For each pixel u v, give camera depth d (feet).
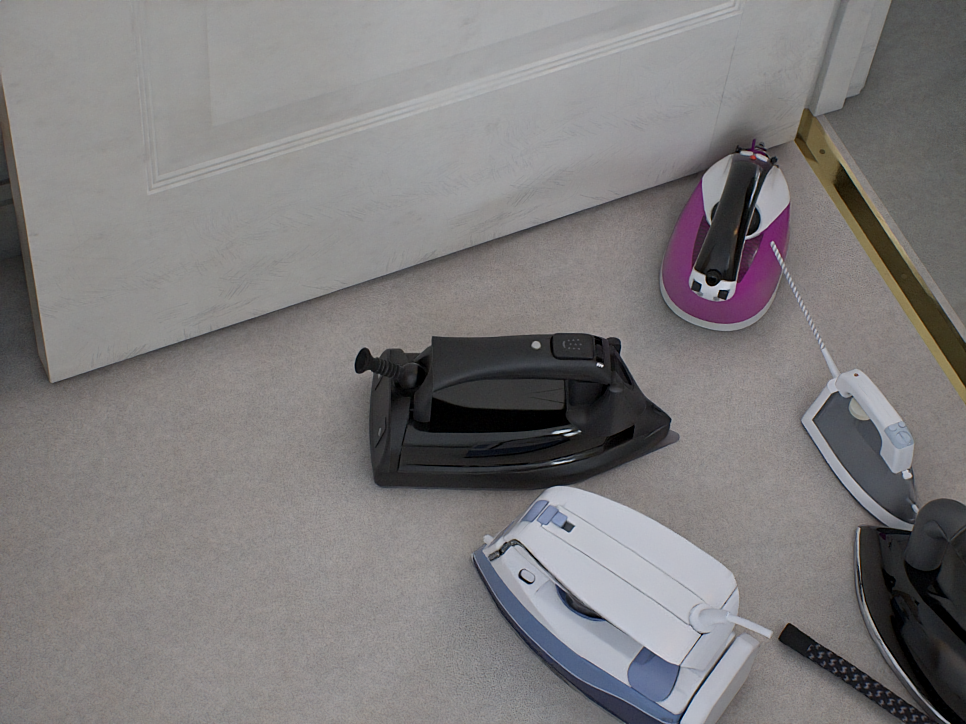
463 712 6.295
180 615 6.414
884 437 6.633
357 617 6.448
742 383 7.028
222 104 6.137
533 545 6.075
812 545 6.697
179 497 6.644
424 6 6.189
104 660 6.316
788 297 7.242
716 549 6.665
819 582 6.624
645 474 6.804
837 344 7.143
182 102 6.082
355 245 6.928
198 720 6.228
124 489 6.647
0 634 6.344
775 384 7.035
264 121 6.289
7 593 6.420
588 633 6.188
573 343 6.466
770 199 7.157
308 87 6.240
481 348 6.479
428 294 7.150
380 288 7.151
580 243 7.315
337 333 7.035
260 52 6.039
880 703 6.363
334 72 6.239
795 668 6.451
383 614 6.460
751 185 6.869
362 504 6.672
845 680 6.402
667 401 6.968
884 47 7.922
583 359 6.452
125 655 6.330
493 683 6.355
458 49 6.402
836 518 6.759
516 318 7.118
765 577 6.621
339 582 6.511
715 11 6.827
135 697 6.256
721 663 6.136
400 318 7.086
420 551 6.591
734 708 6.362
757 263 6.996
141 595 6.444
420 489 6.717
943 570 6.448
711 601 6.036
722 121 7.294
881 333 7.181
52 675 6.280
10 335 6.945
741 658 6.151
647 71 6.890
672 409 6.952
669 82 6.988
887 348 7.147
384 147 6.602
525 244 7.297
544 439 6.606
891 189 7.540
